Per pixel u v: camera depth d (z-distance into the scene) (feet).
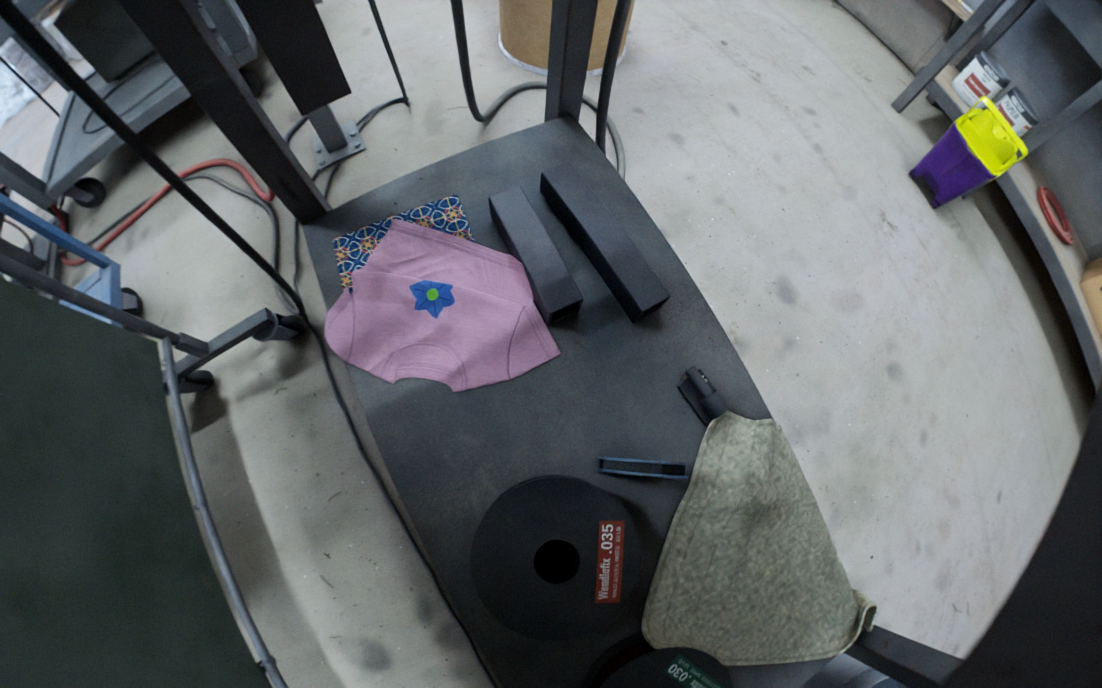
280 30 1.065
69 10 1.669
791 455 1.624
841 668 1.617
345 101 3.239
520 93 3.261
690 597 1.474
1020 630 0.169
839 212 3.057
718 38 3.674
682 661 1.257
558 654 1.421
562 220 1.897
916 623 2.113
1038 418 2.578
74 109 2.630
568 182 1.787
